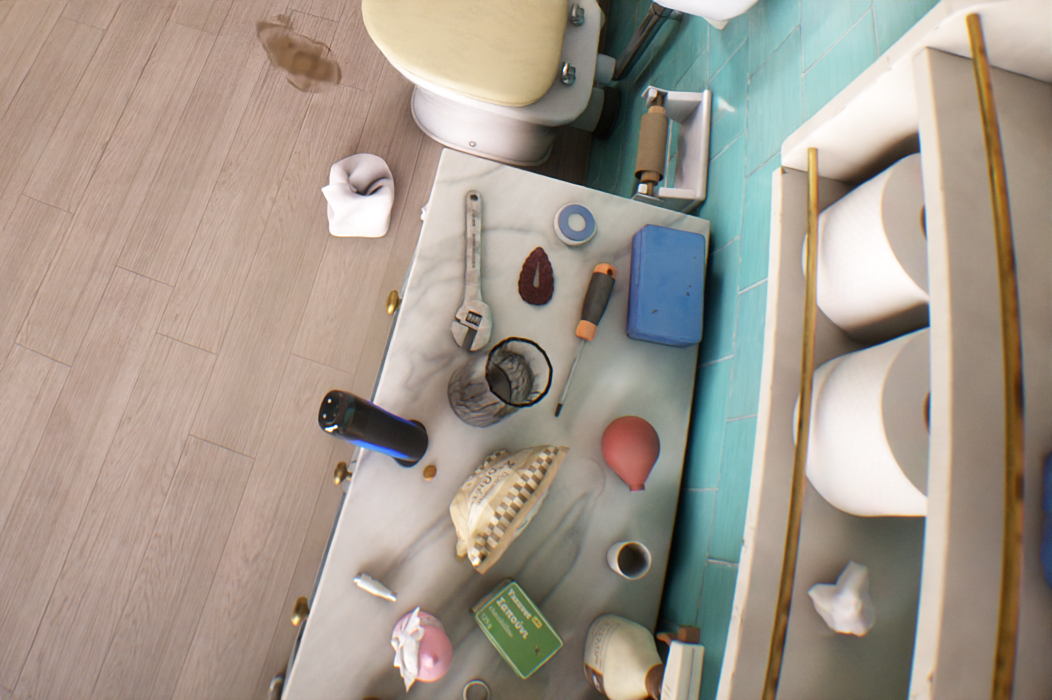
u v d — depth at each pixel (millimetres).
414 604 741
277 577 1392
